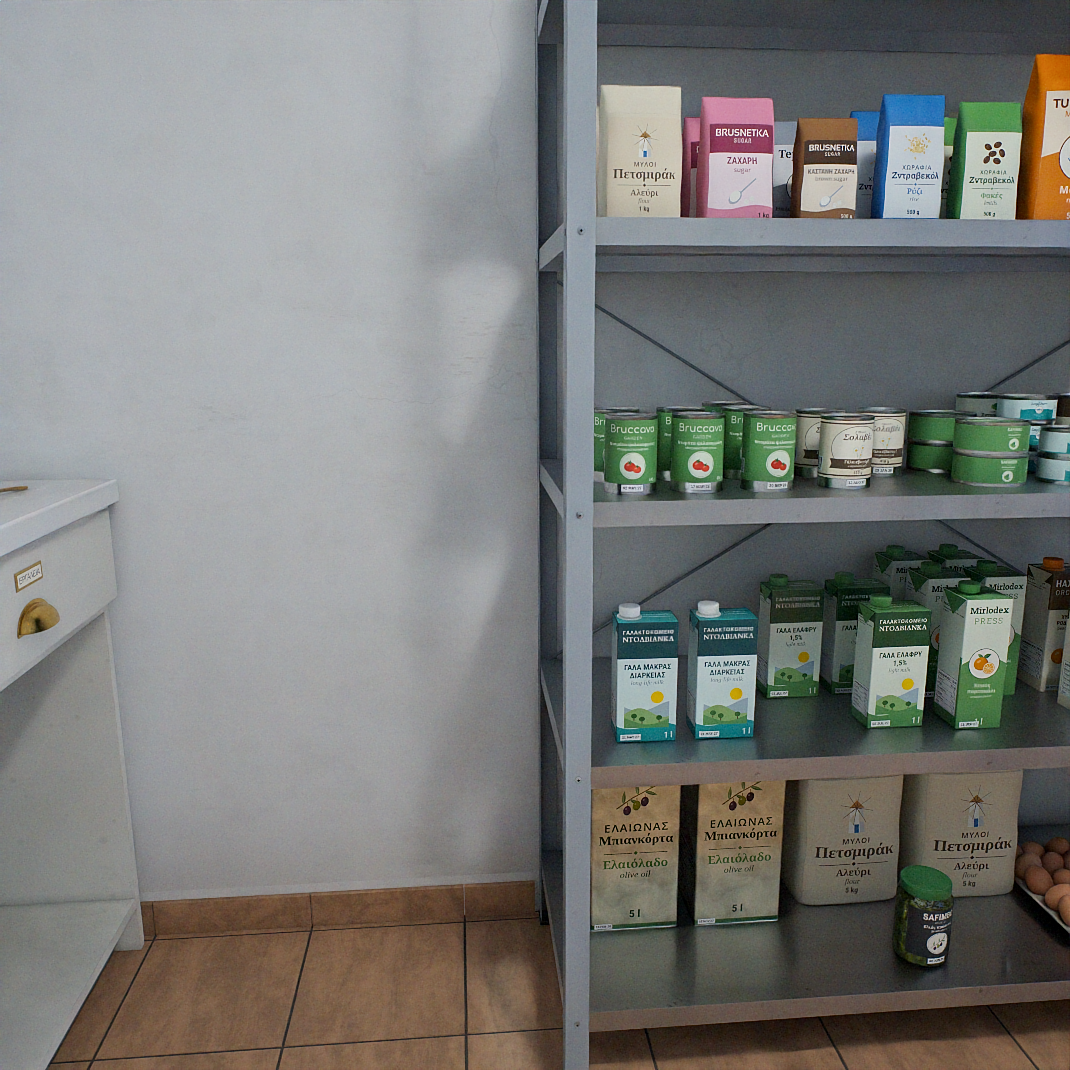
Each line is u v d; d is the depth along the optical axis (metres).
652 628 1.322
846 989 1.409
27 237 1.493
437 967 1.670
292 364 1.571
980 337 1.665
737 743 1.352
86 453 1.572
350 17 1.466
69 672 1.599
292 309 1.552
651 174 1.180
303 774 1.729
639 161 1.175
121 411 1.563
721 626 1.332
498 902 1.813
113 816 1.661
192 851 1.742
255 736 1.705
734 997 1.393
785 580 1.494
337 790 1.742
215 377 1.564
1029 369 1.686
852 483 1.291
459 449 1.626
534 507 1.660
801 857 1.608
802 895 1.616
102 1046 1.487
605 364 1.617
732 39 1.511
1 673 1.189
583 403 1.170
